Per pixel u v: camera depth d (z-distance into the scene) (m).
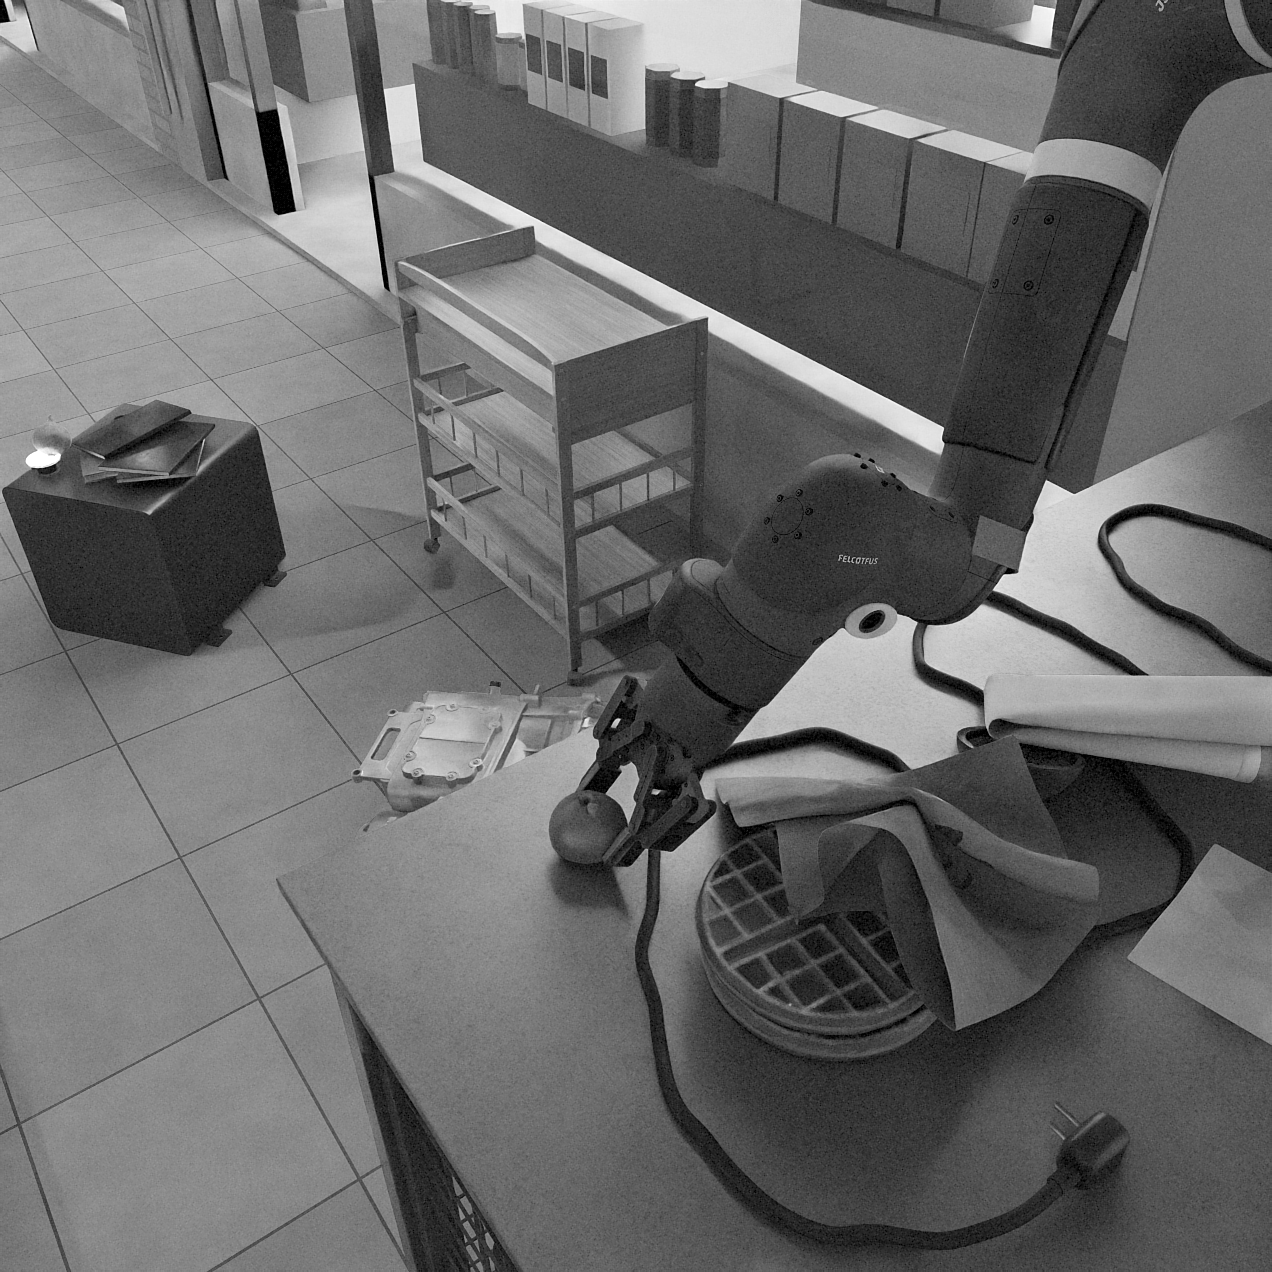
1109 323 0.848
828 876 0.846
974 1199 0.726
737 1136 0.760
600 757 0.942
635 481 2.729
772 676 0.825
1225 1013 0.824
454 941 0.882
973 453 0.863
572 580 2.615
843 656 1.133
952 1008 0.789
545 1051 0.809
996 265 0.861
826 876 0.844
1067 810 0.975
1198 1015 0.824
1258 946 0.867
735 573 0.813
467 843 0.956
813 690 1.096
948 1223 0.715
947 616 0.872
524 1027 0.824
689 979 0.853
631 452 2.833
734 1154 0.750
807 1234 0.705
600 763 0.947
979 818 0.942
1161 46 0.782
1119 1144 0.717
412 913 0.902
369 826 2.188
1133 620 1.170
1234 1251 0.700
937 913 0.803
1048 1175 0.737
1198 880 0.908
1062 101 0.836
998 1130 0.760
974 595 0.861
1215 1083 0.784
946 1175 0.738
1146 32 0.785
